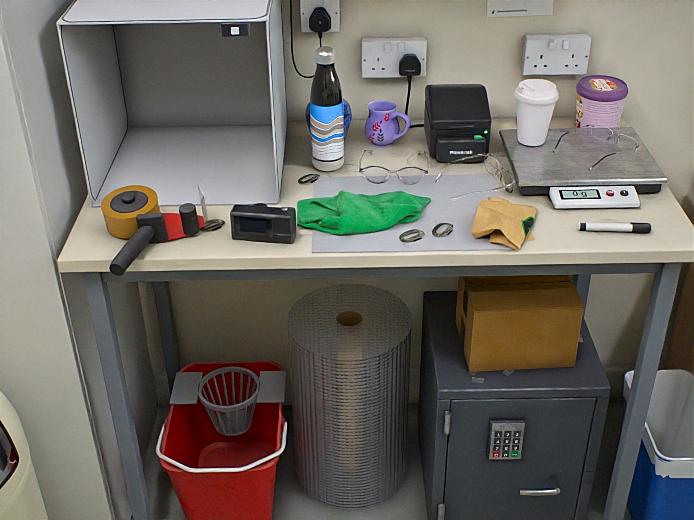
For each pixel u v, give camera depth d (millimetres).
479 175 1894
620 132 1972
